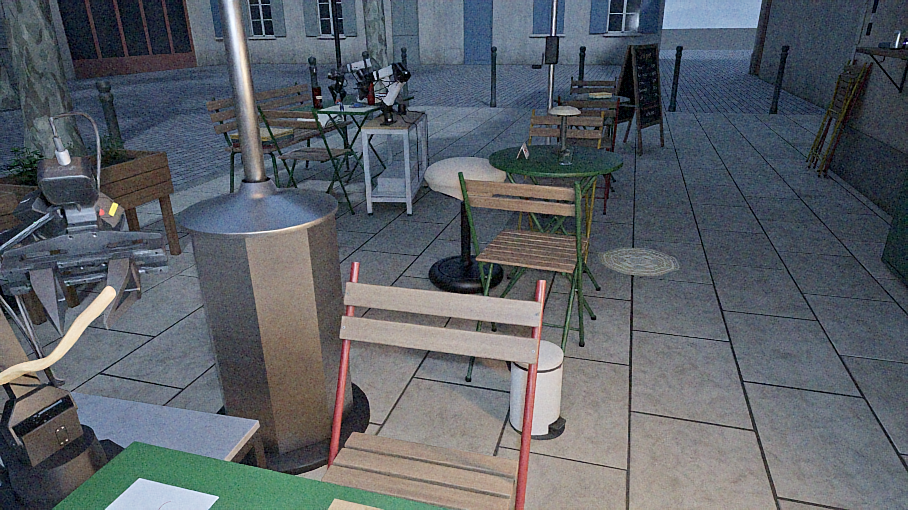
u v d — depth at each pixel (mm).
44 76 5422
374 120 4193
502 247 2251
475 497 1063
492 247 2252
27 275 618
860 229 3765
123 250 632
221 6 1481
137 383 2238
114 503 738
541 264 2086
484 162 2808
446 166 2764
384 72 3911
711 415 2013
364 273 3205
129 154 3370
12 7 5163
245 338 1653
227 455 1067
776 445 1866
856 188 4630
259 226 1531
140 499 743
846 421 1972
